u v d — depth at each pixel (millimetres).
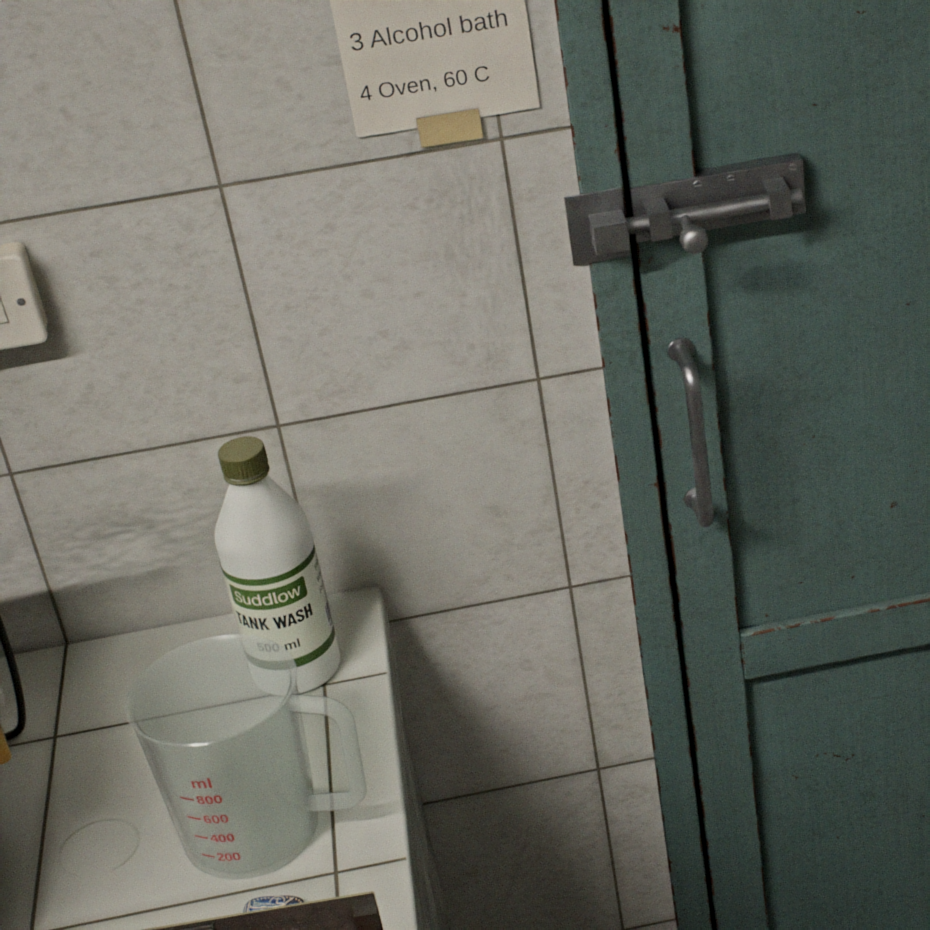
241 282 1409
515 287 1450
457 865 1737
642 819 1747
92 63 1309
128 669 1504
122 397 1441
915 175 1480
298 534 1397
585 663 1644
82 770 1410
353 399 1475
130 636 1540
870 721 1759
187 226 1380
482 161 1393
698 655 1670
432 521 1544
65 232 1367
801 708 1737
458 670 1625
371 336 1450
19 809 1381
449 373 1478
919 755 1791
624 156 1428
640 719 1686
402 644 1601
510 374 1487
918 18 1415
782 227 1484
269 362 1447
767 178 1444
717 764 1738
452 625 1600
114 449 1462
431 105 1362
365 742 1402
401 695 1628
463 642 1611
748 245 1487
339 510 1524
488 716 1656
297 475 1501
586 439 1529
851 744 1769
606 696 1667
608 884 1781
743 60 1408
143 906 1287
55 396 1431
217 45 1317
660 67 1387
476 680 1634
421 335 1457
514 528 1561
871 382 1570
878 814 1820
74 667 1514
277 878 1296
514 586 1590
